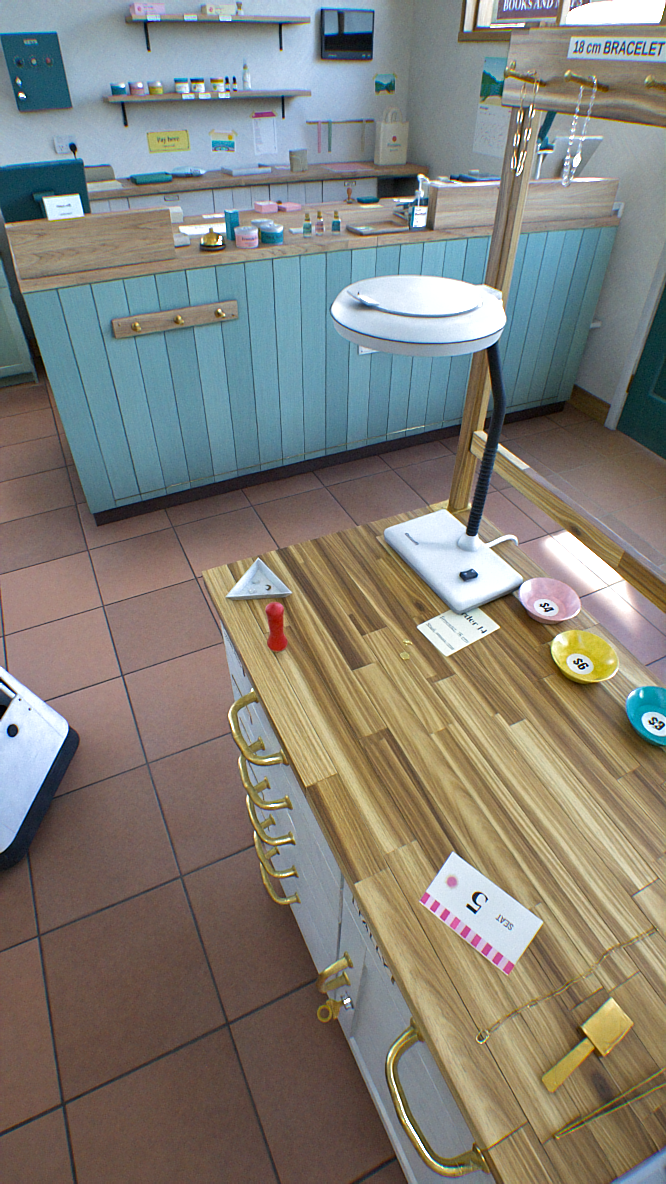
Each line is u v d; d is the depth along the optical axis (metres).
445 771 0.564
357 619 0.709
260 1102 1.047
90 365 1.897
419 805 0.539
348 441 2.558
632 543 2.258
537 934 0.458
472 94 3.033
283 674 0.648
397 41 3.285
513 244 0.624
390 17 3.191
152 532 2.287
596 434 2.881
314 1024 1.141
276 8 2.956
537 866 0.497
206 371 2.084
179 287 1.862
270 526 2.314
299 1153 0.993
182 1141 1.002
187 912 1.295
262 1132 1.016
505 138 2.934
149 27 2.794
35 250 1.626
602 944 0.451
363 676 0.647
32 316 1.730
